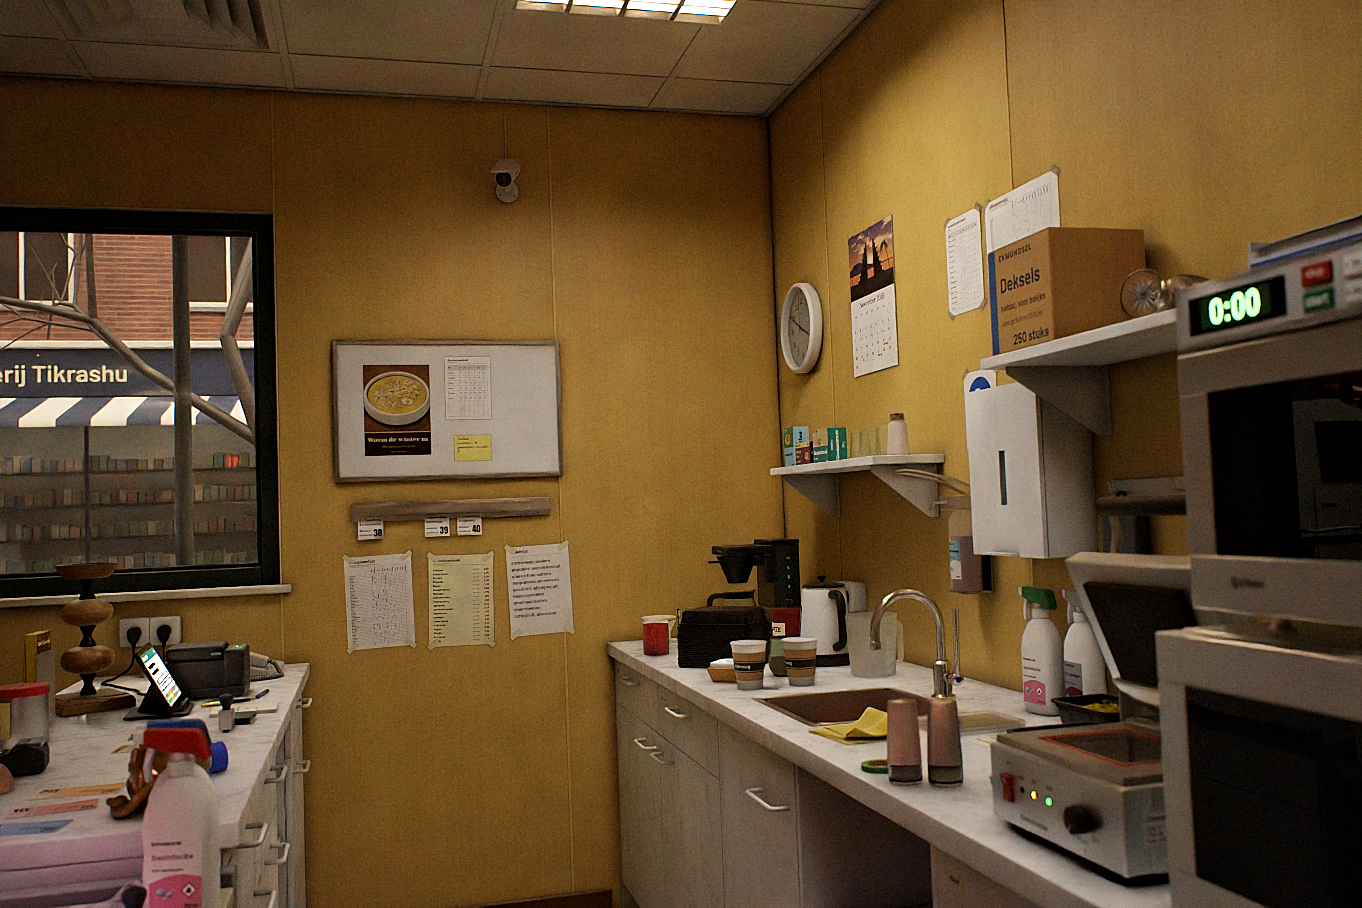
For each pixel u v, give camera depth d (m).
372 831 3.697
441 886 3.742
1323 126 1.761
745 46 3.551
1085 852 1.369
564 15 3.096
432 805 3.750
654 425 4.017
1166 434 2.126
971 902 1.576
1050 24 2.455
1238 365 1.080
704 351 4.080
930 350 3.016
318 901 3.643
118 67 3.531
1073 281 2.090
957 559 2.737
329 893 3.653
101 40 3.327
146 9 3.114
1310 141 1.786
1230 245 1.957
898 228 3.182
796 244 3.943
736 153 4.156
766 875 2.417
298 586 3.684
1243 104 1.921
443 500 3.783
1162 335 1.878
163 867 1.523
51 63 3.485
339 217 3.784
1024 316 2.167
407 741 3.742
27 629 3.477
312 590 3.694
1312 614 1.002
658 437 4.018
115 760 2.238
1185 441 1.153
